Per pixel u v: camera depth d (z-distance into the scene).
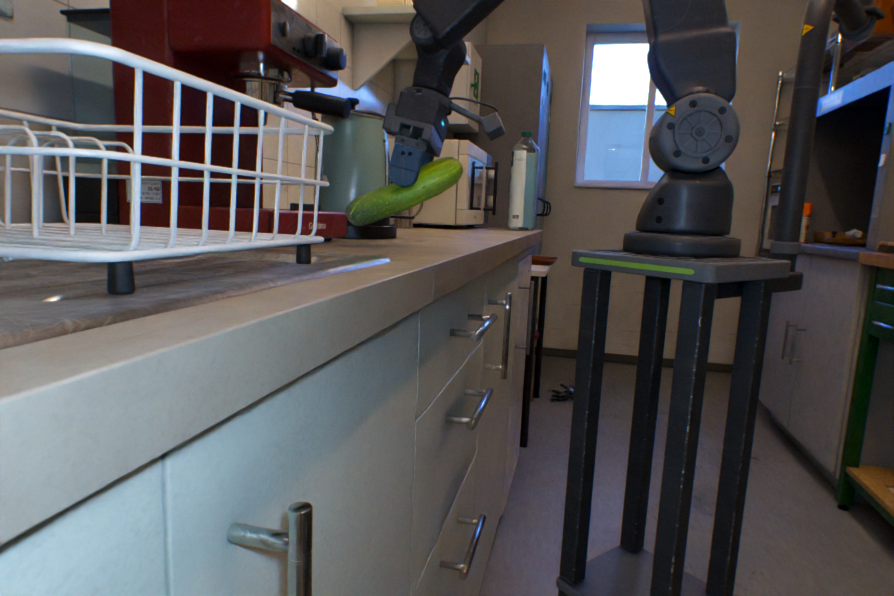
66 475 0.166
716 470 2.280
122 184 0.723
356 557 0.490
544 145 3.448
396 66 2.081
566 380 3.441
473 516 1.142
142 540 0.236
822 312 2.232
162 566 0.249
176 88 0.331
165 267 0.452
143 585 0.238
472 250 0.802
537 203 3.264
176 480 0.253
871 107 2.624
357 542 0.489
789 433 2.651
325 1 1.512
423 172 0.774
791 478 2.238
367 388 0.484
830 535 1.836
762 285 0.697
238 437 0.299
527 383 2.378
